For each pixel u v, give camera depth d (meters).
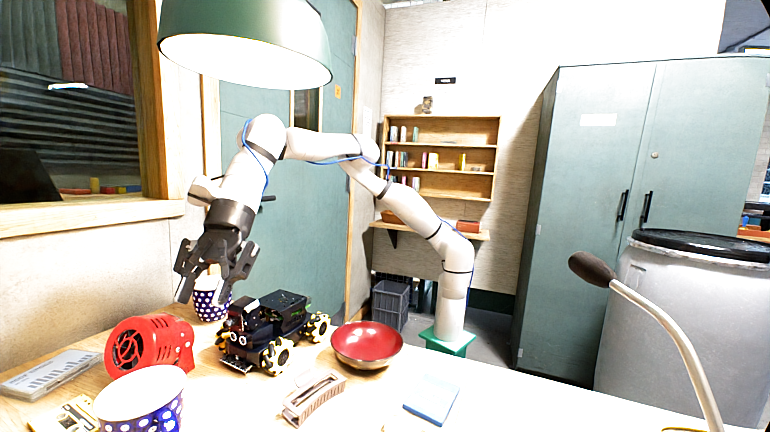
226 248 0.488
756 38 2.799
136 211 0.740
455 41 2.058
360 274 2.265
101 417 0.349
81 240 0.657
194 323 0.729
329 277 1.788
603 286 0.278
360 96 1.924
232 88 0.984
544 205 1.614
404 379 0.576
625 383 1.203
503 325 2.395
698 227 1.415
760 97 1.288
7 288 0.563
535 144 1.979
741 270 0.980
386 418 0.483
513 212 2.079
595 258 0.292
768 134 4.107
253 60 0.304
